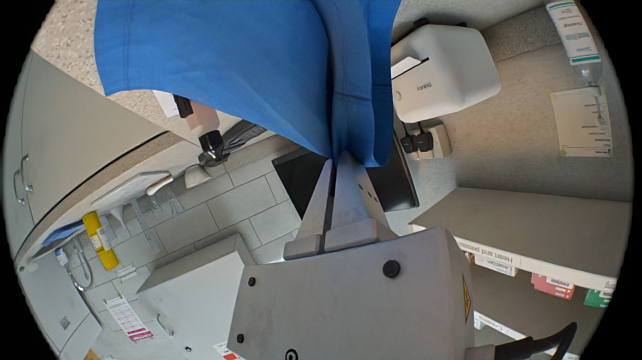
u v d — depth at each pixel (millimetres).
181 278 657
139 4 58
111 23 56
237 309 118
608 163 125
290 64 106
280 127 148
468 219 403
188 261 784
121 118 324
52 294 365
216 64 113
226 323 709
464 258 79
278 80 112
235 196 953
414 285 59
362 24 85
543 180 306
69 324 383
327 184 144
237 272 723
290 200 1032
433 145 551
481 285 416
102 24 52
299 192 928
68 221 337
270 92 119
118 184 380
